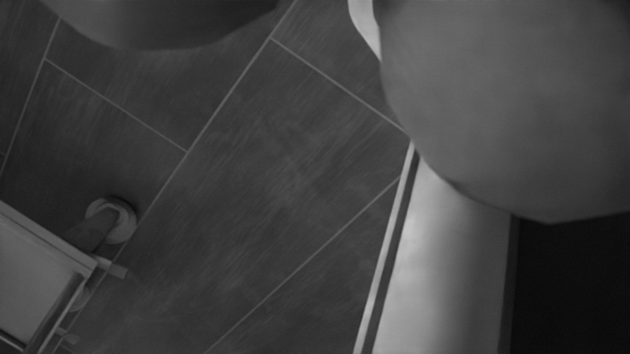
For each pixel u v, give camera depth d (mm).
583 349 366
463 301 356
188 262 1455
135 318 1655
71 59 1171
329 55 1038
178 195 1326
